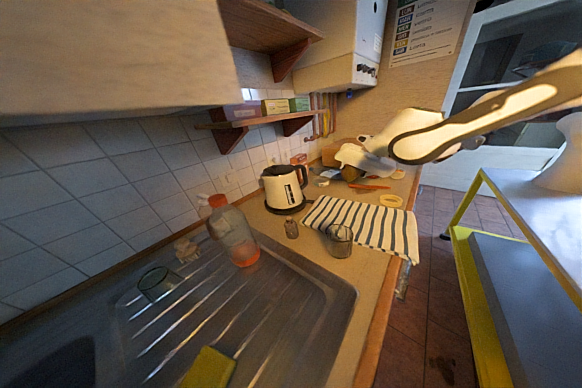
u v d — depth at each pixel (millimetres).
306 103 696
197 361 249
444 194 1816
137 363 273
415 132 332
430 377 653
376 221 518
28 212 326
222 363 244
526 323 588
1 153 290
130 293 391
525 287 692
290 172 566
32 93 127
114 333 315
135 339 304
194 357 272
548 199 613
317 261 412
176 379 251
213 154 586
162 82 184
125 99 166
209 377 232
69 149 344
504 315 615
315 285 360
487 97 613
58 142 332
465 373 652
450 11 670
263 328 298
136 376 258
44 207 339
